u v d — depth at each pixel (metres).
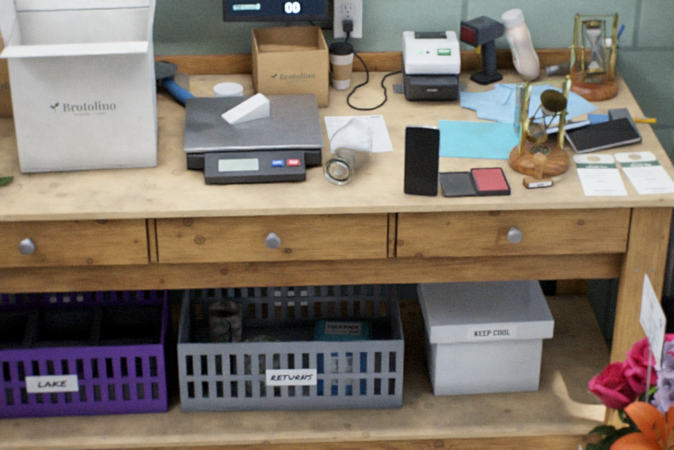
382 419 3.434
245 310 3.740
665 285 3.670
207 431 3.391
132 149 3.134
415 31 3.617
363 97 3.500
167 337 3.542
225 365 3.396
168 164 3.172
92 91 3.058
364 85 3.566
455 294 3.524
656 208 3.072
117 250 3.051
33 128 3.086
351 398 3.453
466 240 3.082
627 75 3.706
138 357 3.570
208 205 3.001
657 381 1.769
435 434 3.384
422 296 3.528
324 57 3.380
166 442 3.356
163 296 3.711
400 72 3.632
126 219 3.016
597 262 3.175
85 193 3.048
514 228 3.071
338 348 3.381
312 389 3.437
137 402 3.434
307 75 3.397
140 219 3.018
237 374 3.409
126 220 3.017
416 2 3.580
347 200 3.021
